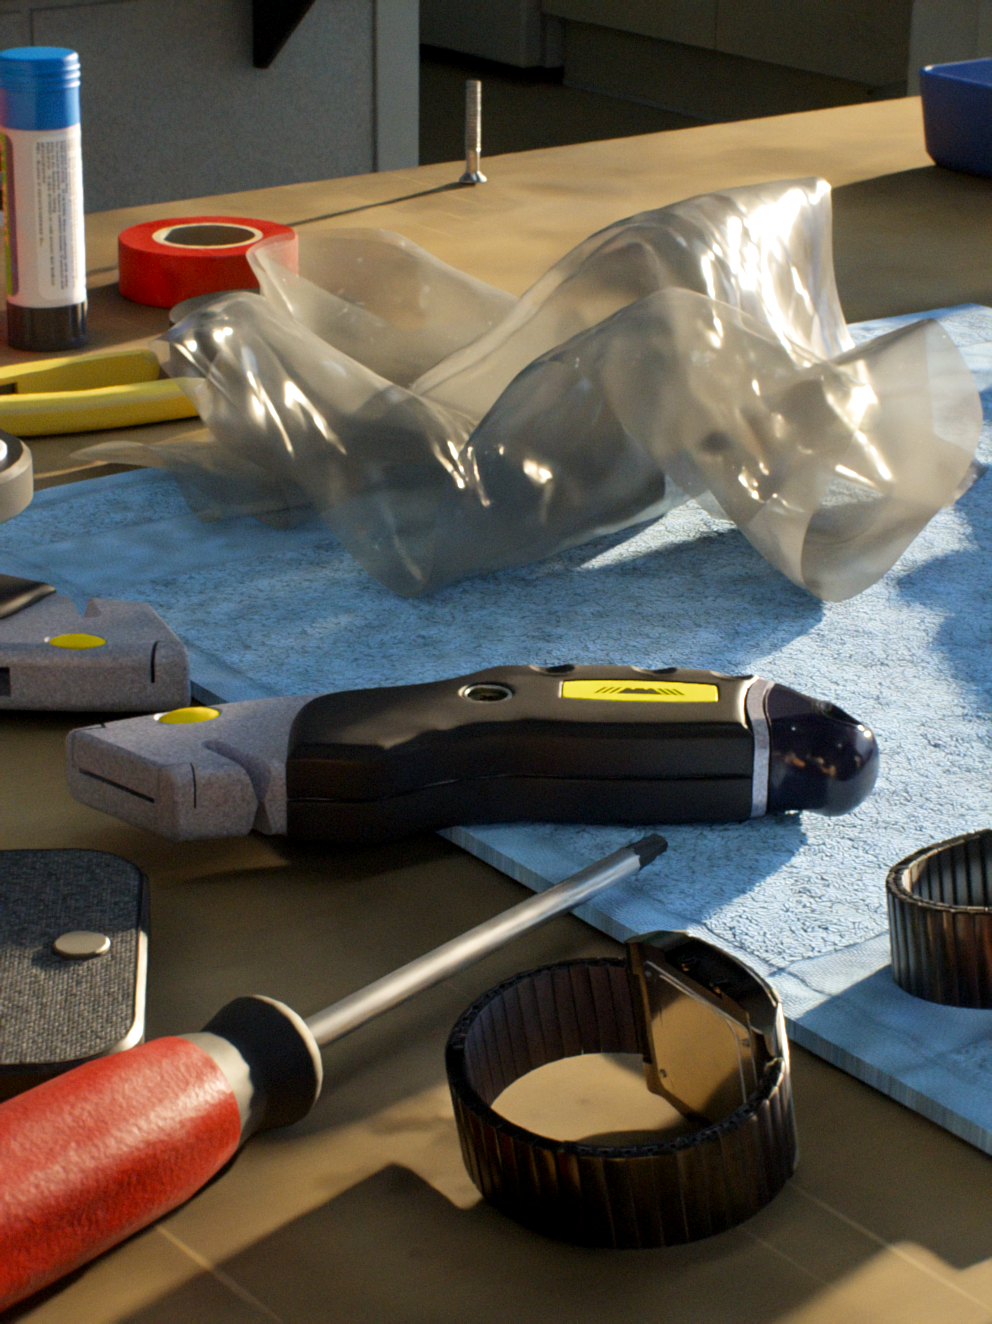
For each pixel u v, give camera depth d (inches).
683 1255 19.18
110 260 43.60
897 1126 20.73
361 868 24.51
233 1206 19.67
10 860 23.24
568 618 29.39
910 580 30.53
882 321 40.01
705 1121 20.50
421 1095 21.06
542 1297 18.72
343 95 125.89
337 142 126.39
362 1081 21.24
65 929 22.13
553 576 30.52
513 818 24.72
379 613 29.46
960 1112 20.52
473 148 48.43
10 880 22.90
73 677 26.91
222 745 24.35
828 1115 20.86
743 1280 18.92
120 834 25.08
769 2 223.21
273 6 120.80
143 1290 18.74
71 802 25.67
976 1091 20.79
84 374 36.90
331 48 124.87
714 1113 20.28
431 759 24.28
